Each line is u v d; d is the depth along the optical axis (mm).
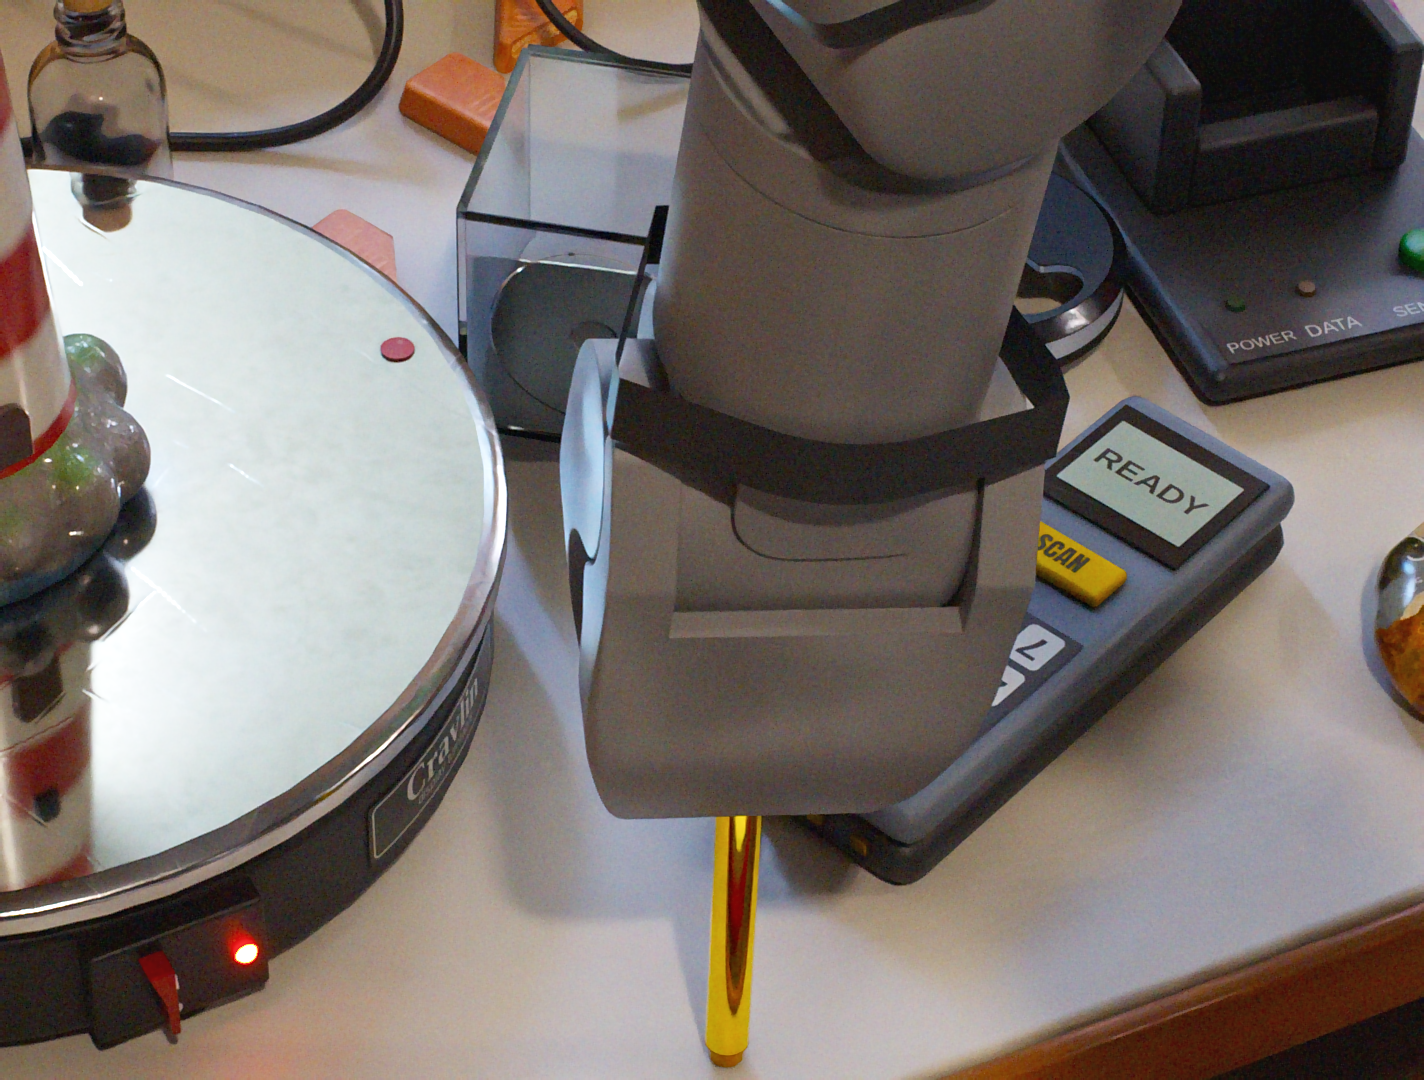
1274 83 1126
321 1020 872
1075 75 593
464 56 1138
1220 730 951
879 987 884
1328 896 909
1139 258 1068
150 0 1177
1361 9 1086
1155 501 967
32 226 857
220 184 1107
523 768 934
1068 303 1032
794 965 889
